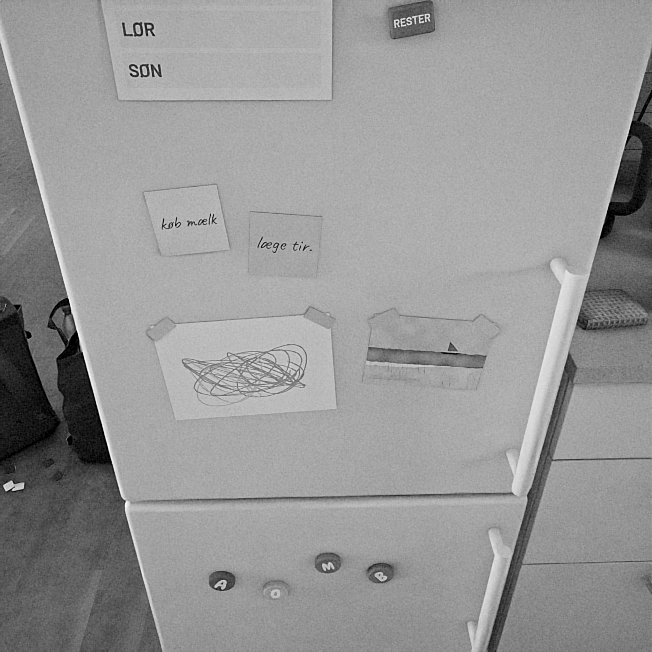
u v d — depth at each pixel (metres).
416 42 0.584
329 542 0.992
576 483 1.009
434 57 0.592
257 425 0.847
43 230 3.156
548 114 0.625
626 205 1.096
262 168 0.647
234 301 0.736
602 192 0.674
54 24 0.565
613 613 1.224
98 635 1.472
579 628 1.250
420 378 0.808
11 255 2.946
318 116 0.619
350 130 0.628
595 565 1.134
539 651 1.294
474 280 0.730
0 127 4.448
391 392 0.822
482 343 0.780
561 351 0.715
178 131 0.623
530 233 0.698
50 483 1.840
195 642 1.140
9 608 1.525
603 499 1.033
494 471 0.912
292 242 0.693
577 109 0.623
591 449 0.967
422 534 0.988
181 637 1.130
